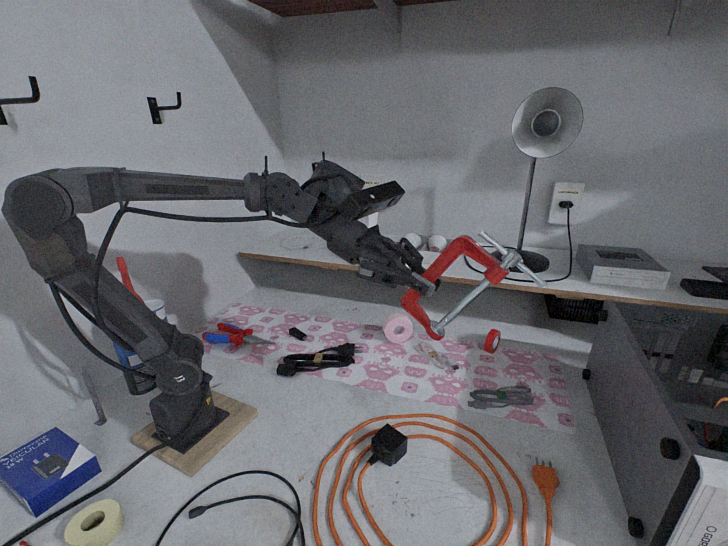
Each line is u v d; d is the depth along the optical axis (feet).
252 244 3.785
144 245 2.602
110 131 2.286
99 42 2.168
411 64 3.402
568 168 3.327
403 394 2.360
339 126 3.828
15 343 1.952
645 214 3.279
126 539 1.558
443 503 1.693
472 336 2.997
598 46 2.943
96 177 1.410
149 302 2.405
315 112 3.851
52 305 2.095
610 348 2.094
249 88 3.457
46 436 1.926
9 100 1.686
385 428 1.960
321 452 1.954
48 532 1.589
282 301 3.594
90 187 1.400
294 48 3.673
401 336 2.887
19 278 1.934
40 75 1.918
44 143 1.967
